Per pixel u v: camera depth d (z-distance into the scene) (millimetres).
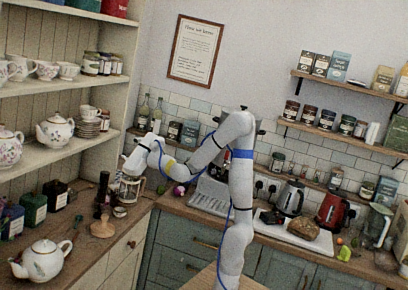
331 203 2312
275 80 2536
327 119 2372
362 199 2468
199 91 2675
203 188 2377
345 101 2458
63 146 1685
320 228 2290
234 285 1508
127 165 1630
